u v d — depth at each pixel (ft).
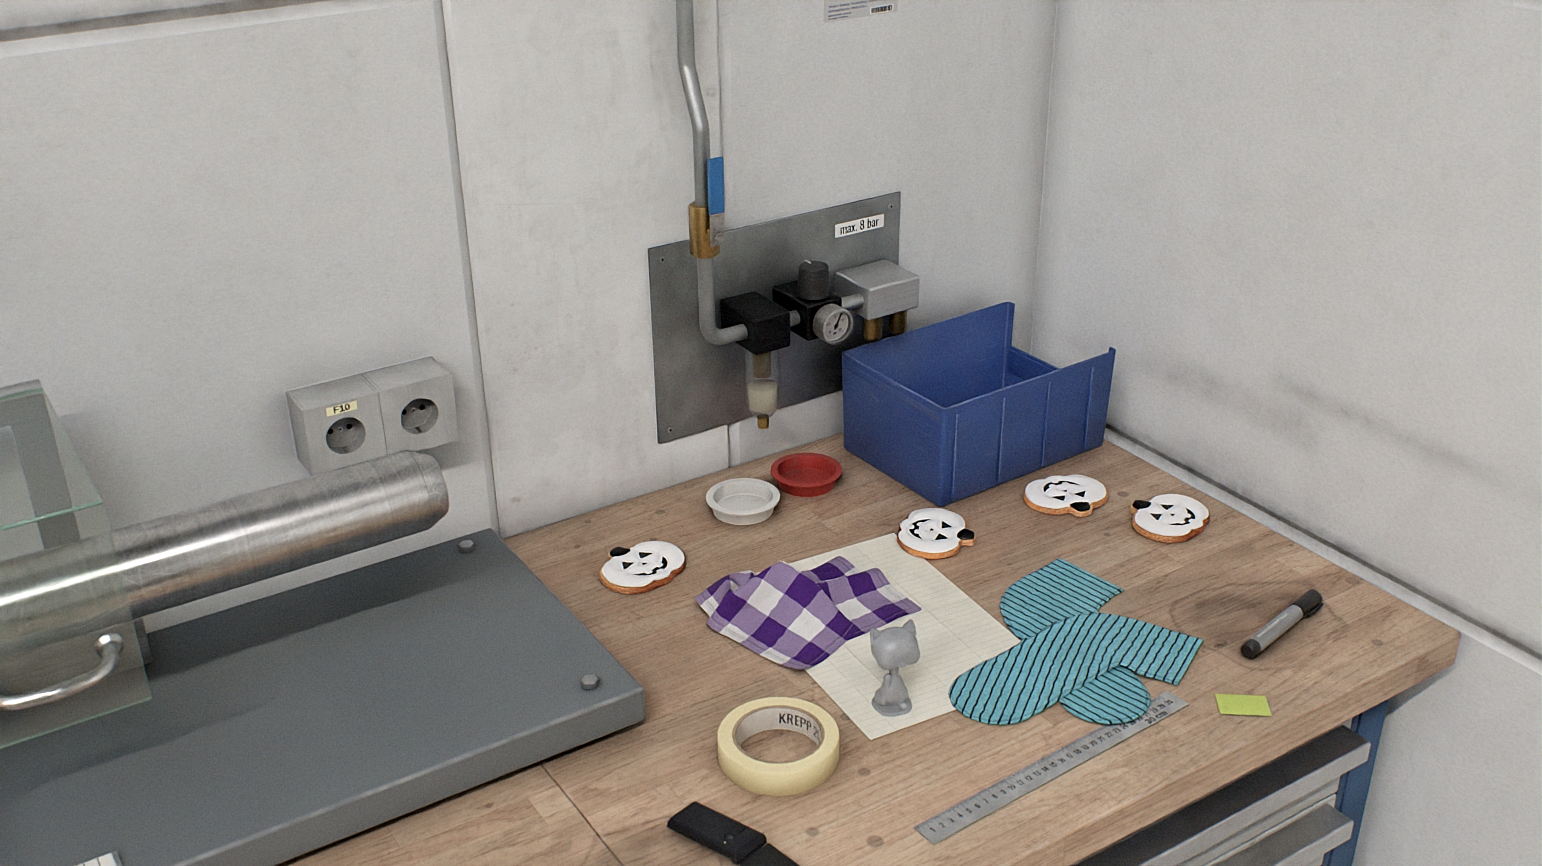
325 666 4.626
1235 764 4.534
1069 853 4.228
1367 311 5.190
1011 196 6.325
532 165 5.079
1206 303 5.800
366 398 4.887
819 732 4.479
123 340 4.569
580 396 5.543
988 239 6.349
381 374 5.017
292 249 4.743
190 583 4.073
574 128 5.110
